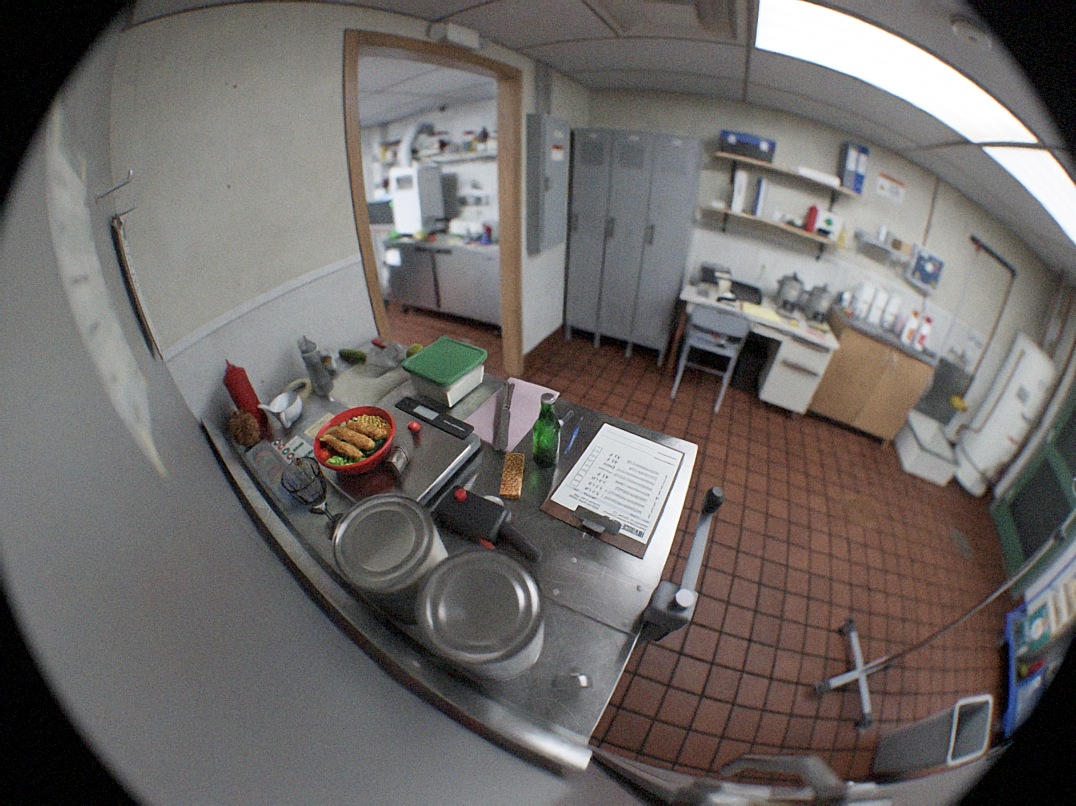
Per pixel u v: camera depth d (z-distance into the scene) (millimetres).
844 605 1100
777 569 1342
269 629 139
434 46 872
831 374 1981
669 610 419
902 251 1394
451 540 602
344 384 991
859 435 2104
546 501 681
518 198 1832
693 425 2213
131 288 338
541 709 368
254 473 675
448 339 1008
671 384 2594
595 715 359
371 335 1291
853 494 1652
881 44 286
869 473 1777
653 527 630
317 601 417
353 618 377
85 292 77
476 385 988
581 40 1078
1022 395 826
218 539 187
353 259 1082
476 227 2940
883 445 1970
